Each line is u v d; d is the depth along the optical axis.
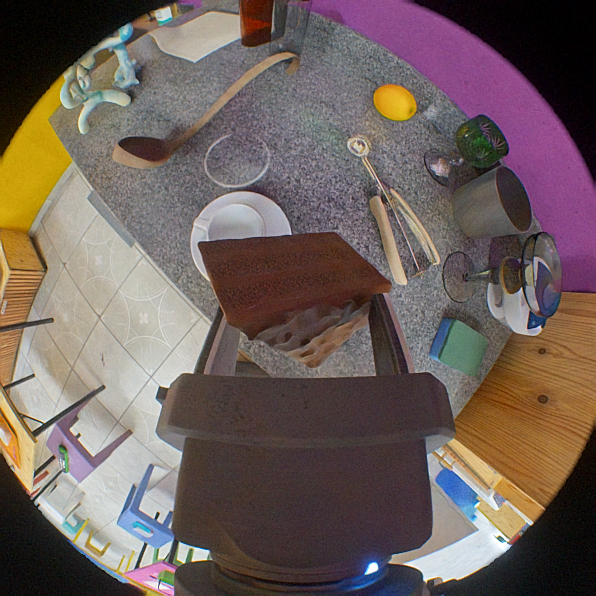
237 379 0.086
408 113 0.273
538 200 0.257
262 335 0.117
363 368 0.333
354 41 0.252
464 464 0.575
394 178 0.323
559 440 0.161
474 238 0.333
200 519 0.052
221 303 0.109
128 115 0.274
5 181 0.533
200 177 0.298
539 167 0.208
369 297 0.143
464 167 0.334
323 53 0.298
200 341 1.242
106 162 0.278
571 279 0.271
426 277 0.335
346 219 0.319
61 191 1.077
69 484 1.172
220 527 0.050
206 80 0.284
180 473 0.063
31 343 1.106
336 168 0.314
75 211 1.109
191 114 0.288
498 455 0.256
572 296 0.275
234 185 0.303
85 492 1.194
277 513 0.055
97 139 0.271
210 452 0.069
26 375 1.103
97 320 1.173
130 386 1.214
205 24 0.263
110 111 0.267
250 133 0.300
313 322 0.130
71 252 1.125
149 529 0.808
